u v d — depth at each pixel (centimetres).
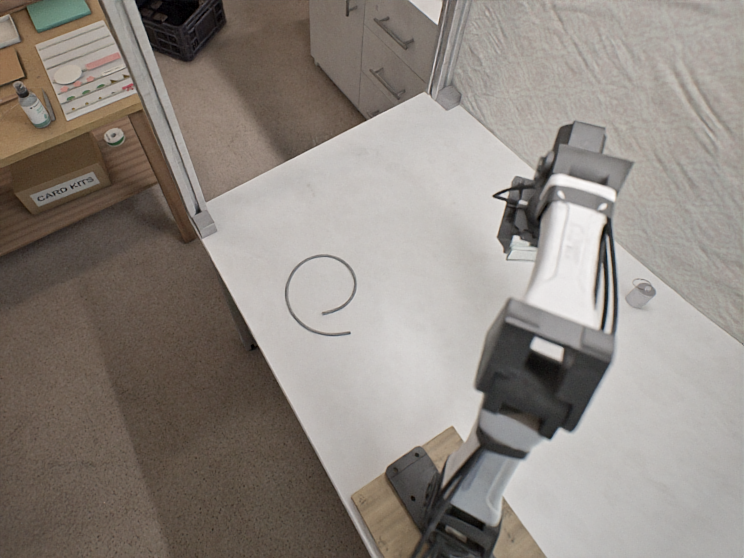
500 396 57.8
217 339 185.5
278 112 243.4
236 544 152.7
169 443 168.5
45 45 157.8
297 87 251.4
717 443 88.3
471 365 96.5
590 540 82.4
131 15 75.6
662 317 98.8
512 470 63.3
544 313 54.2
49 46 158.1
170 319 191.2
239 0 292.9
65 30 162.7
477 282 105.1
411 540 81.9
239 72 260.8
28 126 141.2
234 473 162.3
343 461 89.7
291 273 108.9
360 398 94.9
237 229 116.6
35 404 179.3
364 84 215.7
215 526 155.4
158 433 170.5
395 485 85.0
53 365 186.0
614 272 72.8
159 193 223.2
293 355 100.1
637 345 96.4
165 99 89.0
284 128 237.6
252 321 104.5
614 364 94.9
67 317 195.5
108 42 157.3
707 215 88.9
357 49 208.4
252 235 115.4
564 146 67.7
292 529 153.4
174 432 170.2
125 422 173.3
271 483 159.9
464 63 122.9
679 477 86.1
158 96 88.0
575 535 82.7
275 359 100.0
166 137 95.2
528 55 105.3
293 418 169.2
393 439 90.9
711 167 84.7
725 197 85.2
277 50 267.4
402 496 84.1
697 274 95.7
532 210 79.3
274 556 150.5
